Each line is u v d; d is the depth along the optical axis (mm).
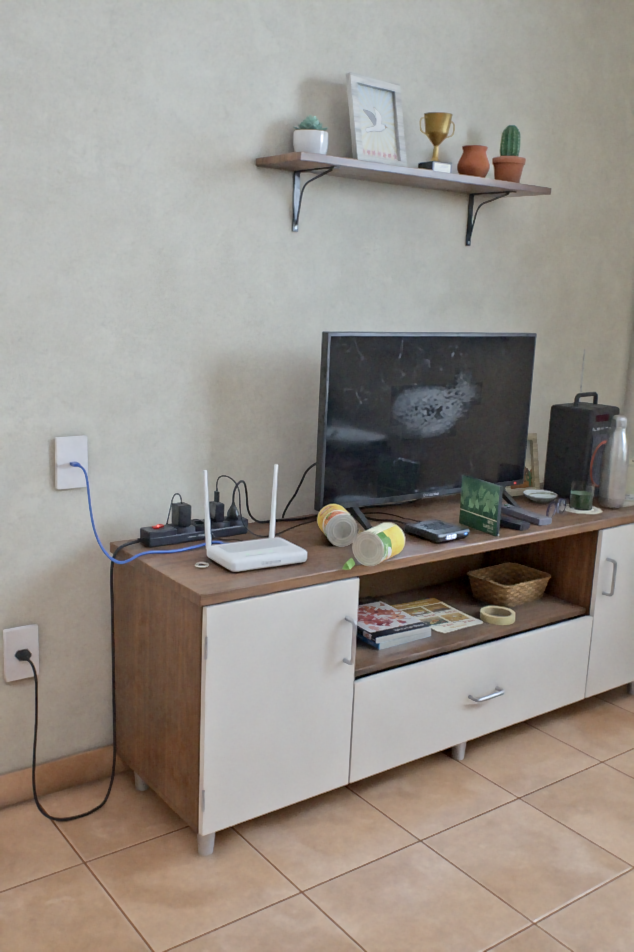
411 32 2371
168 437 2173
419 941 1719
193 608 1805
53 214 1916
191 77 2039
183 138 2055
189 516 2097
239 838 2012
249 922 1750
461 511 2372
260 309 2257
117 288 2029
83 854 1934
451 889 1872
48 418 1991
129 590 2039
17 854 1924
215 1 2039
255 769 1914
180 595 1845
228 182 2141
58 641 2104
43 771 2133
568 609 2531
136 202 2018
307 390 2388
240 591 1812
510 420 2557
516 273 2766
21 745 2097
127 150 1984
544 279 2845
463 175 2321
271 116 2176
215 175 2118
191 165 2078
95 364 2032
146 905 1785
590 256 2953
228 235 2167
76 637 2129
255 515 2364
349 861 1949
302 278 2313
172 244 2087
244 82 2118
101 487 2095
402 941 1717
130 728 2099
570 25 2706
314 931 1733
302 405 2387
